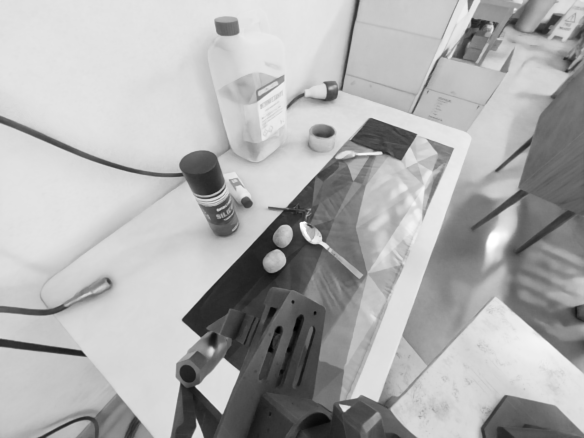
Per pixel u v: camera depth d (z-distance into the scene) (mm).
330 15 865
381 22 953
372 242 522
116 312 417
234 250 500
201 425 173
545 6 3958
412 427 390
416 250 514
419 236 536
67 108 380
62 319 407
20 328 478
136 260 479
